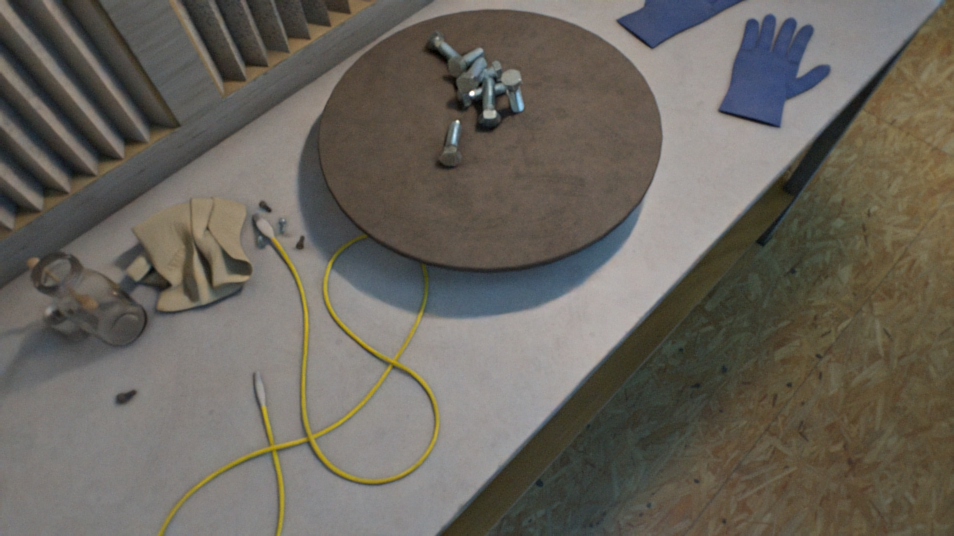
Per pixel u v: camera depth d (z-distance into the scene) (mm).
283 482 625
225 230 767
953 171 1728
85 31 694
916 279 1564
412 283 735
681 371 1476
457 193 717
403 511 603
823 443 1371
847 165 1760
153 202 823
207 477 627
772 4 953
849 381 1440
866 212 1675
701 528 1298
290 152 855
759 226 1418
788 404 1420
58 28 647
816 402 1419
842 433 1380
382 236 692
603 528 1309
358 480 617
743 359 1482
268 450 634
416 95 803
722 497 1326
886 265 1589
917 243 1617
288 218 796
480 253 672
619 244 746
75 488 634
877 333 1496
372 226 700
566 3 984
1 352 721
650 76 889
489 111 747
